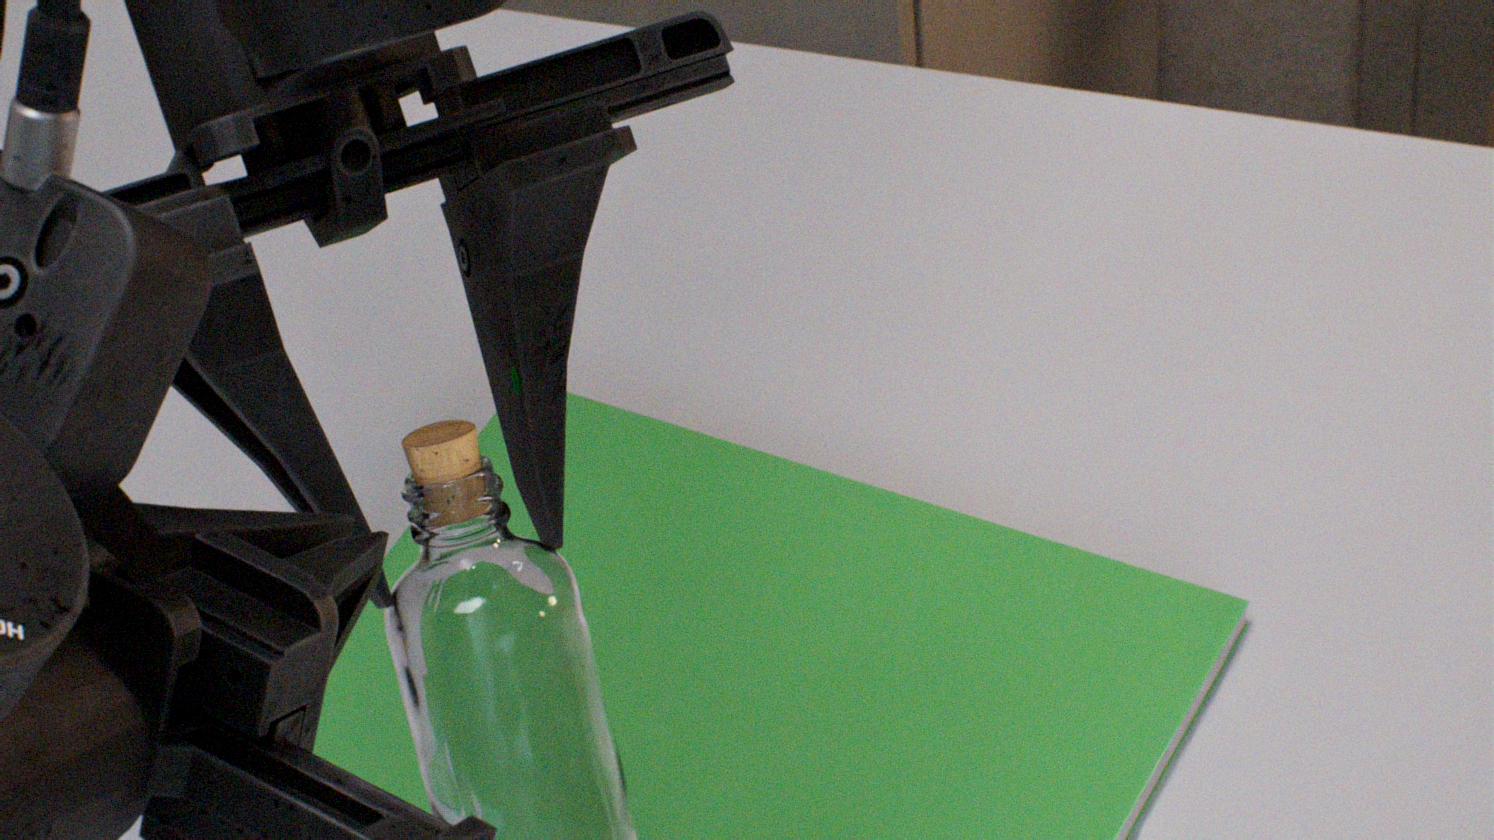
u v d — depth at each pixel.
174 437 1.159
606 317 1.181
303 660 0.661
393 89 0.781
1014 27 1.681
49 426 0.602
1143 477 1.114
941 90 1.244
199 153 0.755
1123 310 1.164
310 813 0.647
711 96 1.251
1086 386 1.143
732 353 1.165
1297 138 1.213
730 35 1.521
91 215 0.606
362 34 0.692
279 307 1.196
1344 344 1.146
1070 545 1.098
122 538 0.696
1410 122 2.021
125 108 1.271
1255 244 1.180
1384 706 1.046
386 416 1.158
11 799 0.624
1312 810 1.023
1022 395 1.142
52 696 0.634
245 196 0.788
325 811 0.655
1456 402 1.126
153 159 1.251
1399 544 1.088
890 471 1.124
